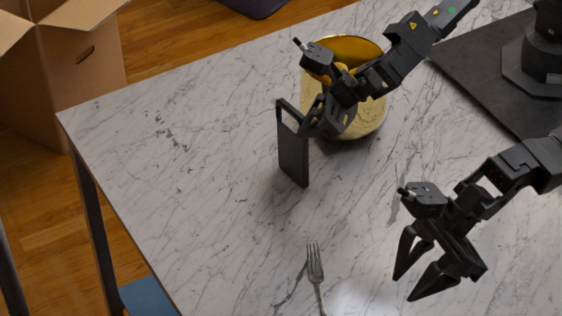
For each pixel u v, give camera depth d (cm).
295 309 166.8
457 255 135.0
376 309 166.2
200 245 177.7
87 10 277.5
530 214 180.5
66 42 292.9
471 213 133.9
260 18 361.1
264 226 180.5
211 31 356.7
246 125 200.3
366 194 185.5
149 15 365.1
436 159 191.6
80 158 197.4
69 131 200.7
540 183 137.3
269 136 197.7
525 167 134.1
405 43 164.3
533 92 199.5
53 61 291.1
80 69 303.0
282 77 210.8
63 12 280.3
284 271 172.8
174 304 169.0
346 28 222.6
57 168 308.3
